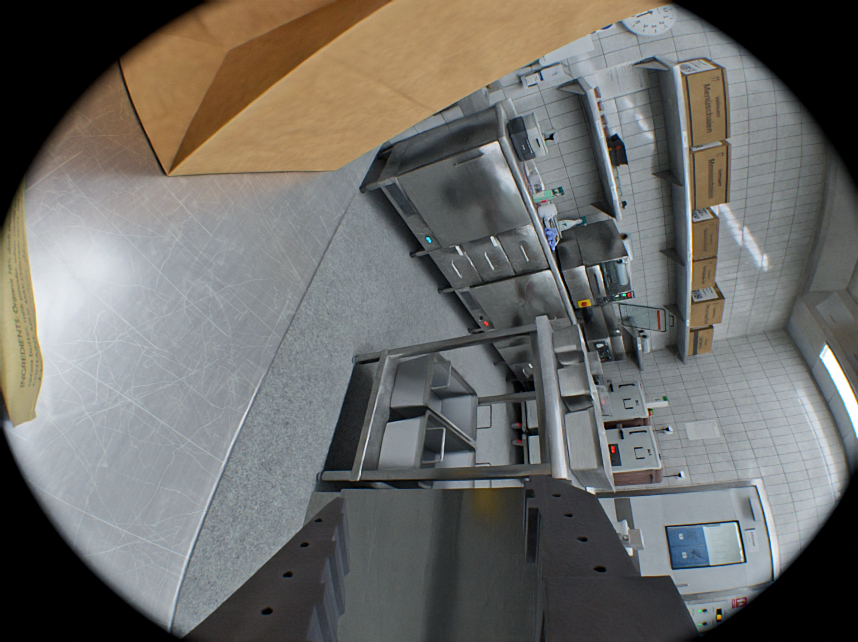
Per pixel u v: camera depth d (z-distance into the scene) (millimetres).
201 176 210
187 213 197
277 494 1226
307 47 148
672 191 2646
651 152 2450
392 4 127
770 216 2740
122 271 160
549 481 99
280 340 240
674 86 1822
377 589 1009
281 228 264
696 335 3678
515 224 2288
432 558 1015
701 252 2791
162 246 181
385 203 2526
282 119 190
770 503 2911
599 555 64
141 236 171
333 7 158
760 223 2810
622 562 61
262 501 1167
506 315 3046
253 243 237
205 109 177
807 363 3518
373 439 1452
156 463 153
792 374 3536
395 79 202
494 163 1962
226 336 204
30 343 87
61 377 128
